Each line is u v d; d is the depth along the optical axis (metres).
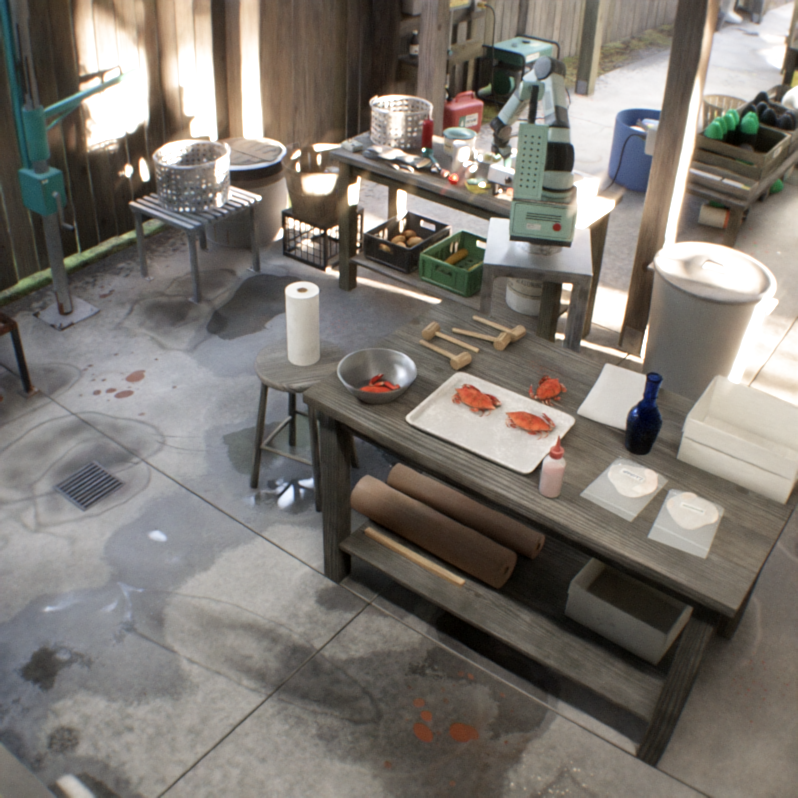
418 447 2.570
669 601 2.911
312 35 5.839
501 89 7.480
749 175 5.664
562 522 2.351
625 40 9.917
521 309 4.355
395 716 2.759
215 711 2.729
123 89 4.782
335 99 6.309
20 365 3.892
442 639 3.019
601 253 4.338
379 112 4.376
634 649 2.739
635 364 4.430
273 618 3.051
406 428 2.636
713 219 5.749
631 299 4.355
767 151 6.177
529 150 3.294
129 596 3.082
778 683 2.899
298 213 4.914
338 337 4.488
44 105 4.402
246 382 4.146
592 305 4.508
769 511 2.415
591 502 2.418
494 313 4.357
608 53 9.345
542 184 3.422
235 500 3.513
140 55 4.777
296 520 3.444
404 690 2.842
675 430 2.691
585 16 7.578
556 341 4.560
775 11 12.507
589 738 2.718
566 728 2.747
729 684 2.896
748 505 2.432
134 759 2.562
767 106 6.220
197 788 2.503
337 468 2.880
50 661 2.824
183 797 2.475
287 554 3.298
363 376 2.813
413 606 3.131
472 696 2.835
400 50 6.675
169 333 4.450
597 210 4.002
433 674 2.899
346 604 3.122
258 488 3.576
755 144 6.148
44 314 4.530
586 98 7.919
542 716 2.781
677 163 3.874
